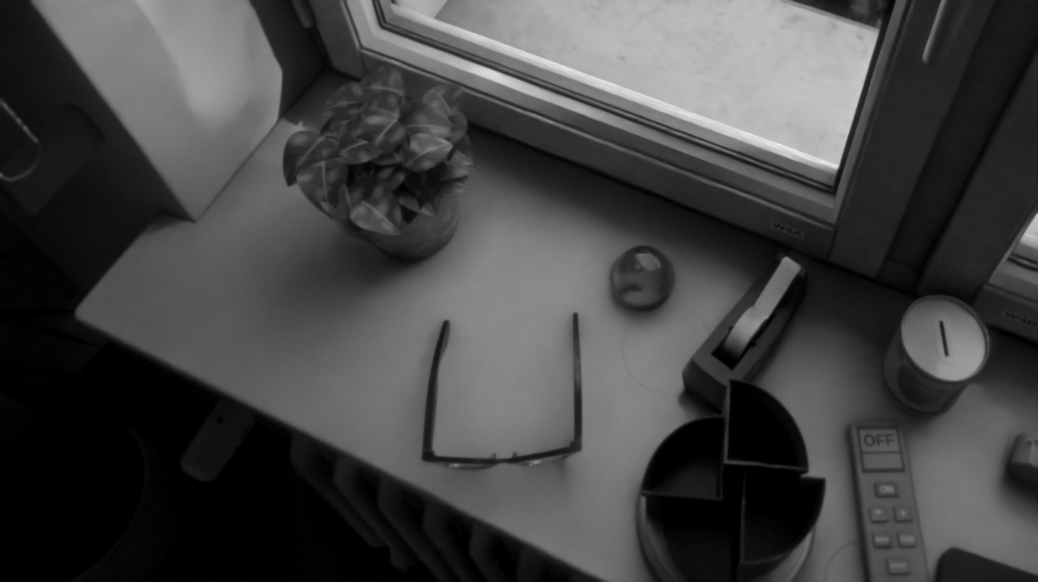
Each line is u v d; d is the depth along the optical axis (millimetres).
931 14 708
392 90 1028
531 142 1109
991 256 900
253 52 1101
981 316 985
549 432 953
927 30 721
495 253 1075
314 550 1612
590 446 946
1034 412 975
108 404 1758
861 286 1059
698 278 1061
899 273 1033
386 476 933
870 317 1036
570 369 994
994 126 802
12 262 1577
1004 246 882
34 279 1632
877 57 815
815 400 978
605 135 1044
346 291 1043
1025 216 843
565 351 1006
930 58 664
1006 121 758
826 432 959
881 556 872
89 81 892
